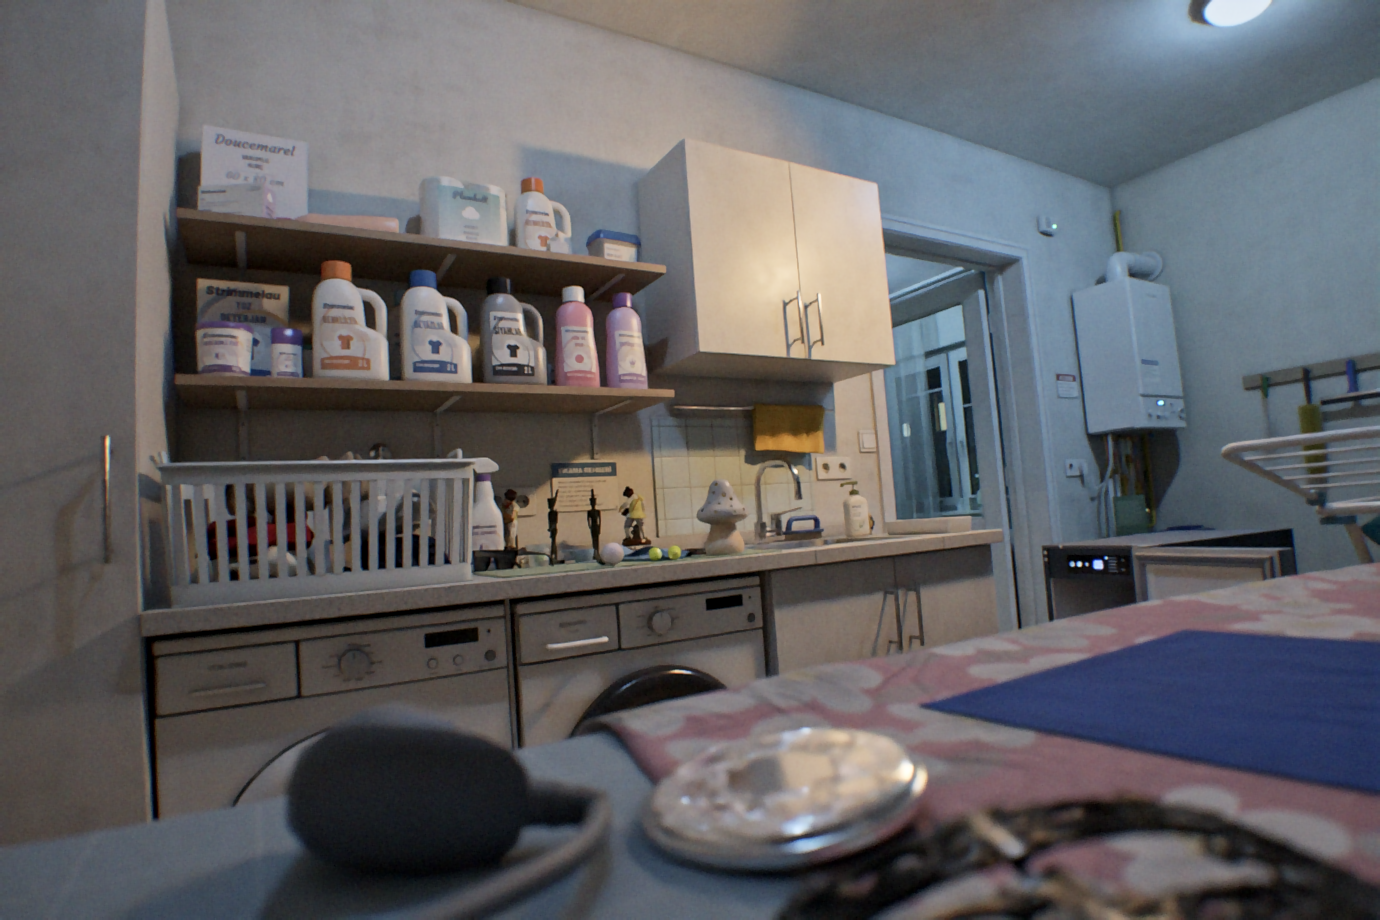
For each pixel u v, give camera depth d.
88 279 1.165
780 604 1.800
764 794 0.195
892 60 2.742
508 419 2.157
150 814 1.148
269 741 1.258
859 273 2.499
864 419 2.872
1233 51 2.760
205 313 1.676
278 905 0.167
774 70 2.764
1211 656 0.345
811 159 2.876
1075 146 3.503
